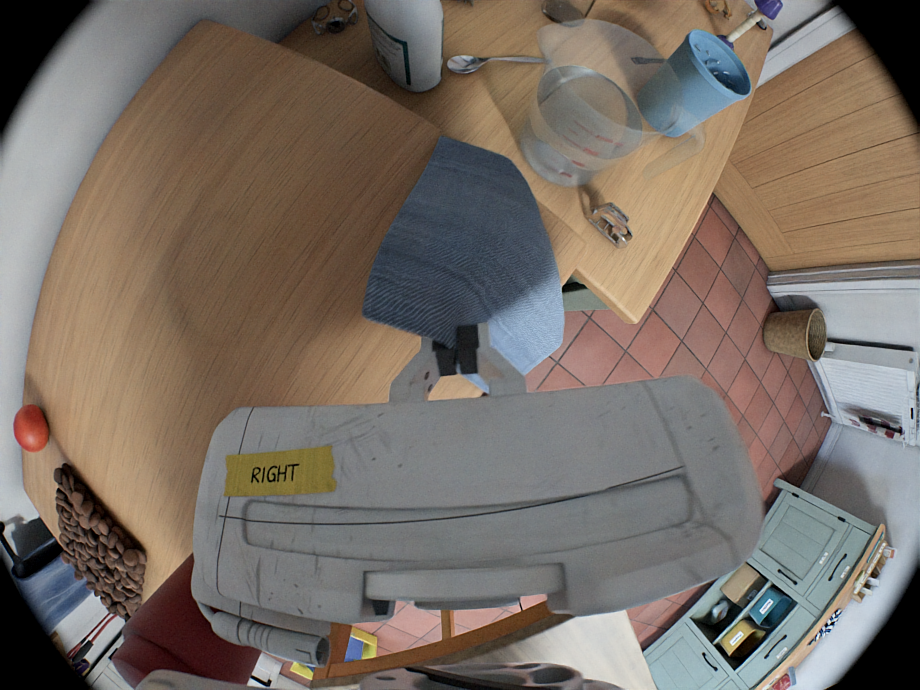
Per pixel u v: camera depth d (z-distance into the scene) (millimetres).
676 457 88
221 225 193
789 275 1048
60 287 176
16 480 166
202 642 64
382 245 144
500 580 62
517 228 181
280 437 104
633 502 84
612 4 308
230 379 202
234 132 186
